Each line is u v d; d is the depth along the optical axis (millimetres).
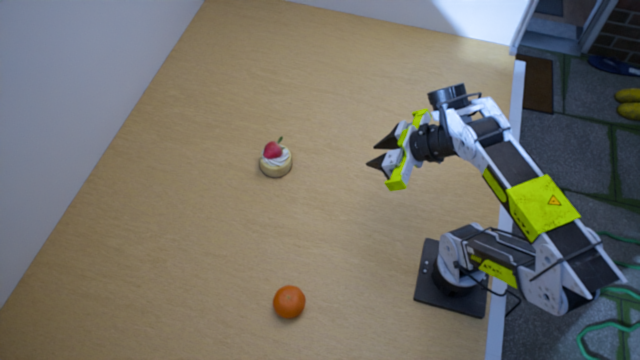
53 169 1025
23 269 1010
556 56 2653
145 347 939
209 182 1147
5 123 872
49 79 951
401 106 1288
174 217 1095
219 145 1206
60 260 1033
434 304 985
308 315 980
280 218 1099
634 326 1835
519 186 680
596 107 2457
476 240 863
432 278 1007
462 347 951
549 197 671
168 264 1033
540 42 2698
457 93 778
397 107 1286
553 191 676
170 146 1202
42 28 902
